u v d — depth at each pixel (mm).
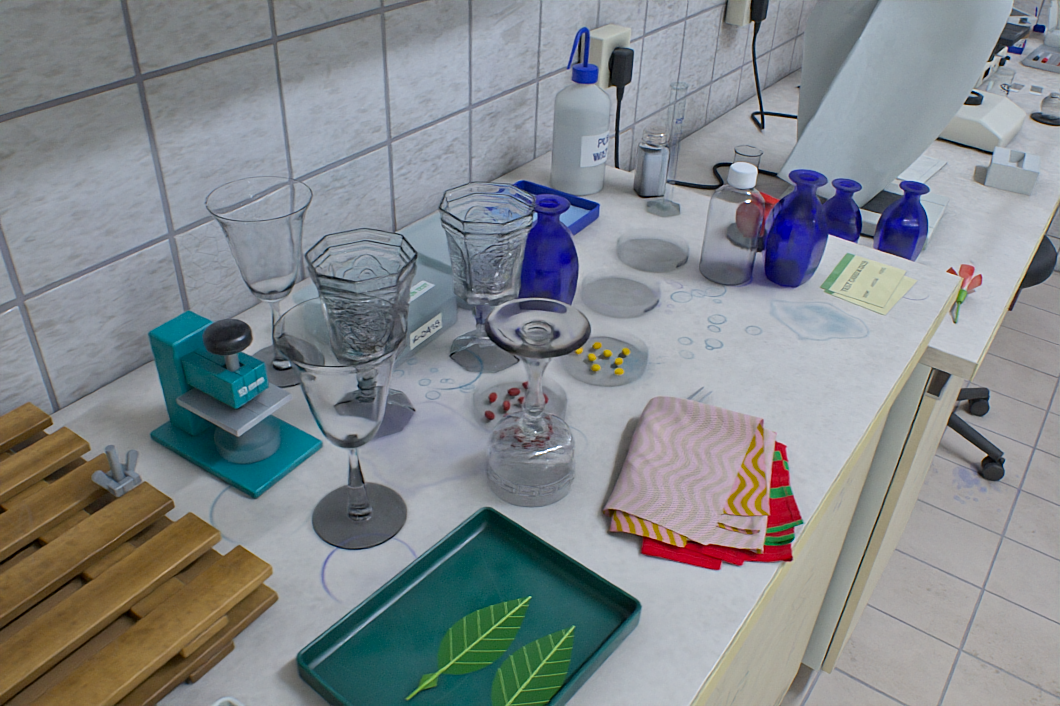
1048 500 2055
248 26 818
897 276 1056
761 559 681
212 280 895
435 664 593
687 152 1660
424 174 1112
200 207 850
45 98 687
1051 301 2813
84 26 692
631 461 740
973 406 2294
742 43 1791
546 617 628
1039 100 2017
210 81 807
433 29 1028
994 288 1287
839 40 1294
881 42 1233
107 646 543
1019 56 2314
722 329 948
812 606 1320
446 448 776
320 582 649
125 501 645
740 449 763
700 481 727
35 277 735
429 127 1087
